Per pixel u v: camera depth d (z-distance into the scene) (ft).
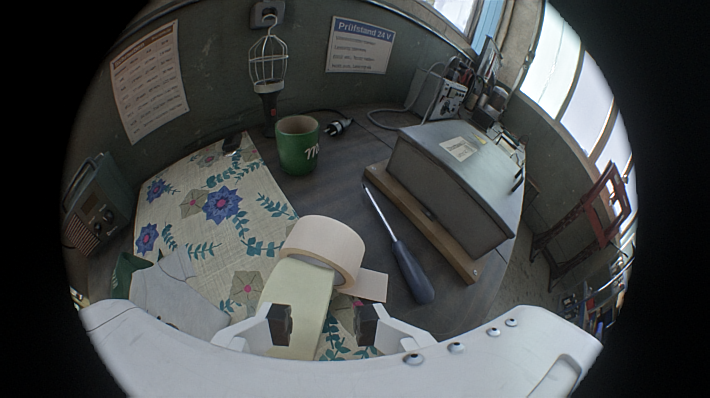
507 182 0.844
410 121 1.938
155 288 0.444
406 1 1.037
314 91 1.692
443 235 0.915
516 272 4.141
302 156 0.963
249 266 0.718
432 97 1.825
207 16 0.409
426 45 1.839
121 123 0.426
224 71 0.937
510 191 0.788
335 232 0.564
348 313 0.676
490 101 2.382
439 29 1.603
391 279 0.798
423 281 0.717
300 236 0.550
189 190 0.886
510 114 4.615
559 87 1.937
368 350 0.587
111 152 0.447
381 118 1.820
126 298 0.317
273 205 0.934
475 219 0.752
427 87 1.795
